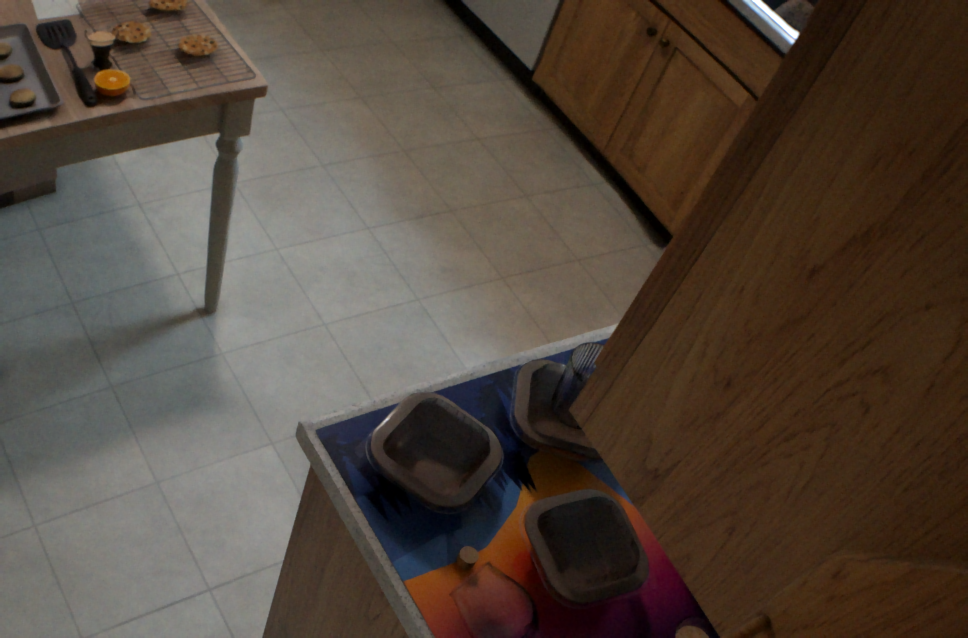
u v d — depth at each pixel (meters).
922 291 0.417
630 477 0.686
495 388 1.317
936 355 0.424
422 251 2.704
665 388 0.618
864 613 0.422
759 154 0.473
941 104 0.363
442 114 3.045
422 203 2.804
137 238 2.510
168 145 2.708
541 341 2.638
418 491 1.150
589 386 0.689
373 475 1.209
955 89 0.353
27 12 1.777
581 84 2.882
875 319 0.450
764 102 0.481
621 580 1.154
